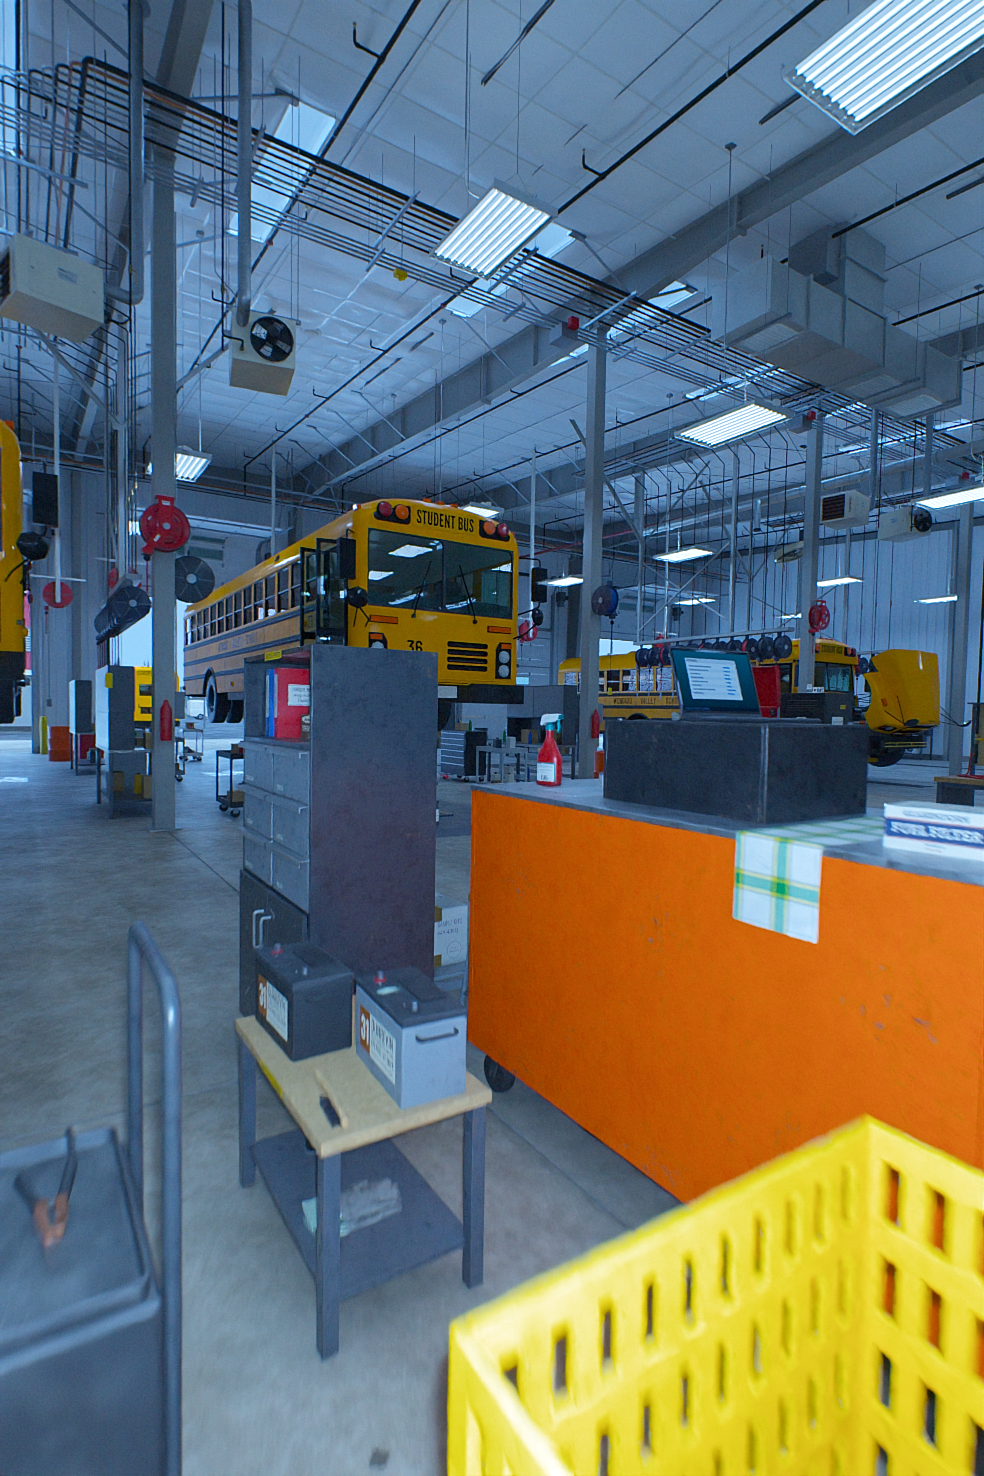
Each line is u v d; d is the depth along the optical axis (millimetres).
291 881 2662
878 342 10265
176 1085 930
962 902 1323
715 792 1994
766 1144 1677
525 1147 2440
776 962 1650
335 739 2514
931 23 3771
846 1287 841
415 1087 1744
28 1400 840
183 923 4894
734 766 1940
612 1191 2223
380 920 2638
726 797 1963
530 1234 2034
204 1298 1793
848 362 10278
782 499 17195
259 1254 1941
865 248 10017
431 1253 1793
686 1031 1876
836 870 1527
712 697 2252
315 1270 1732
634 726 2255
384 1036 1818
